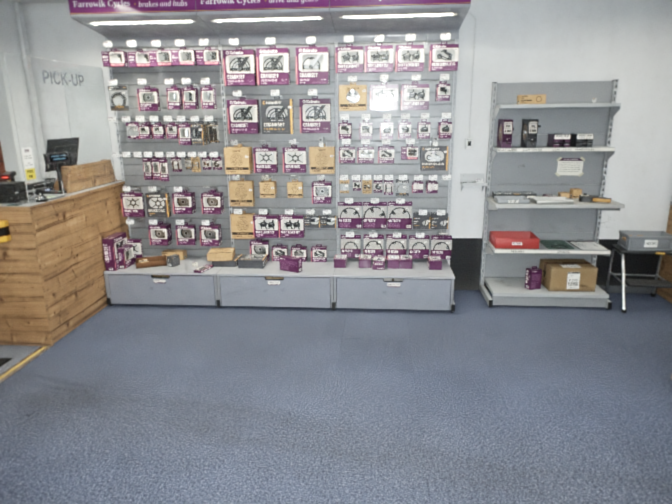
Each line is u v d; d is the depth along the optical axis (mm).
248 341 3853
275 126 4399
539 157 4509
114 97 4479
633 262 4705
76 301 4121
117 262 4557
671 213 4522
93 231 4353
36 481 2415
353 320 4218
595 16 4225
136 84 4617
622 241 4479
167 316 4349
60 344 3846
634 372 3342
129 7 3920
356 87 4258
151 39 4490
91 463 2532
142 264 4598
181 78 4559
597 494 2291
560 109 4396
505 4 4257
